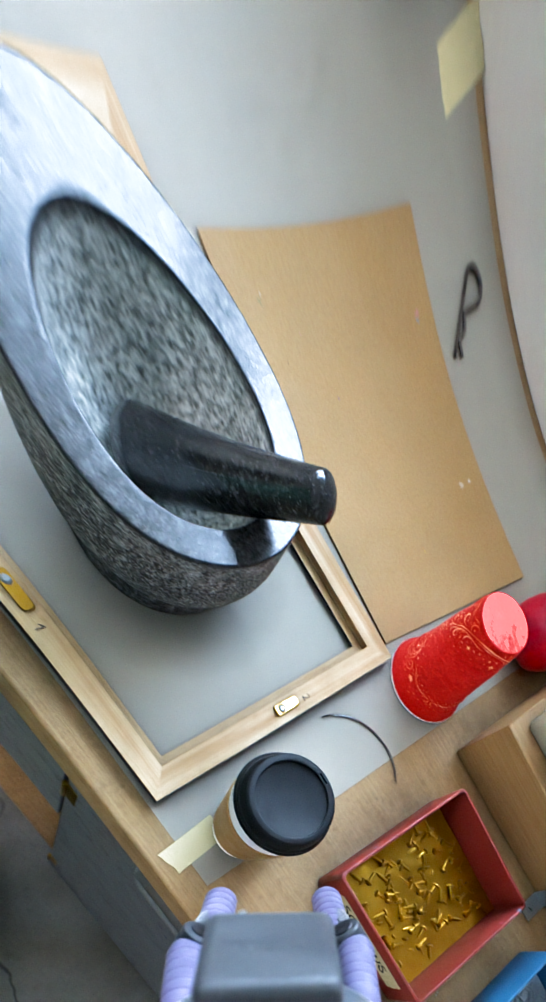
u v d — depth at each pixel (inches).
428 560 22.60
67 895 47.17
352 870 19.70
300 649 19.65
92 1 18.59
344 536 20.77
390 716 21.27
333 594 20.04
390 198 22.69
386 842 18.56
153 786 16.43
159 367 15.63
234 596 16.03
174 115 19.25
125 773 16.57
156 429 14.56
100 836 25.96
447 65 23.95
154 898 21.08
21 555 15.86
